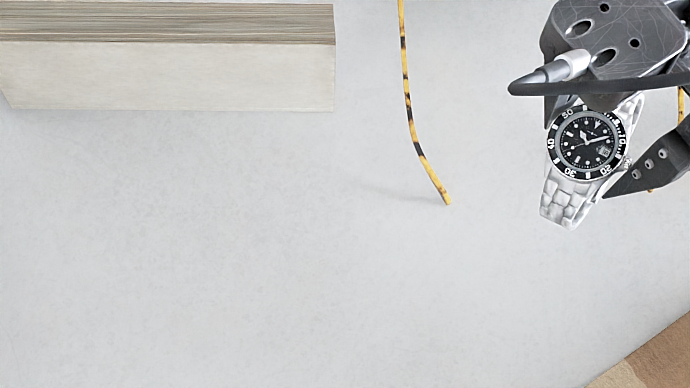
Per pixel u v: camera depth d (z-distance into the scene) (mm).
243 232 1013
